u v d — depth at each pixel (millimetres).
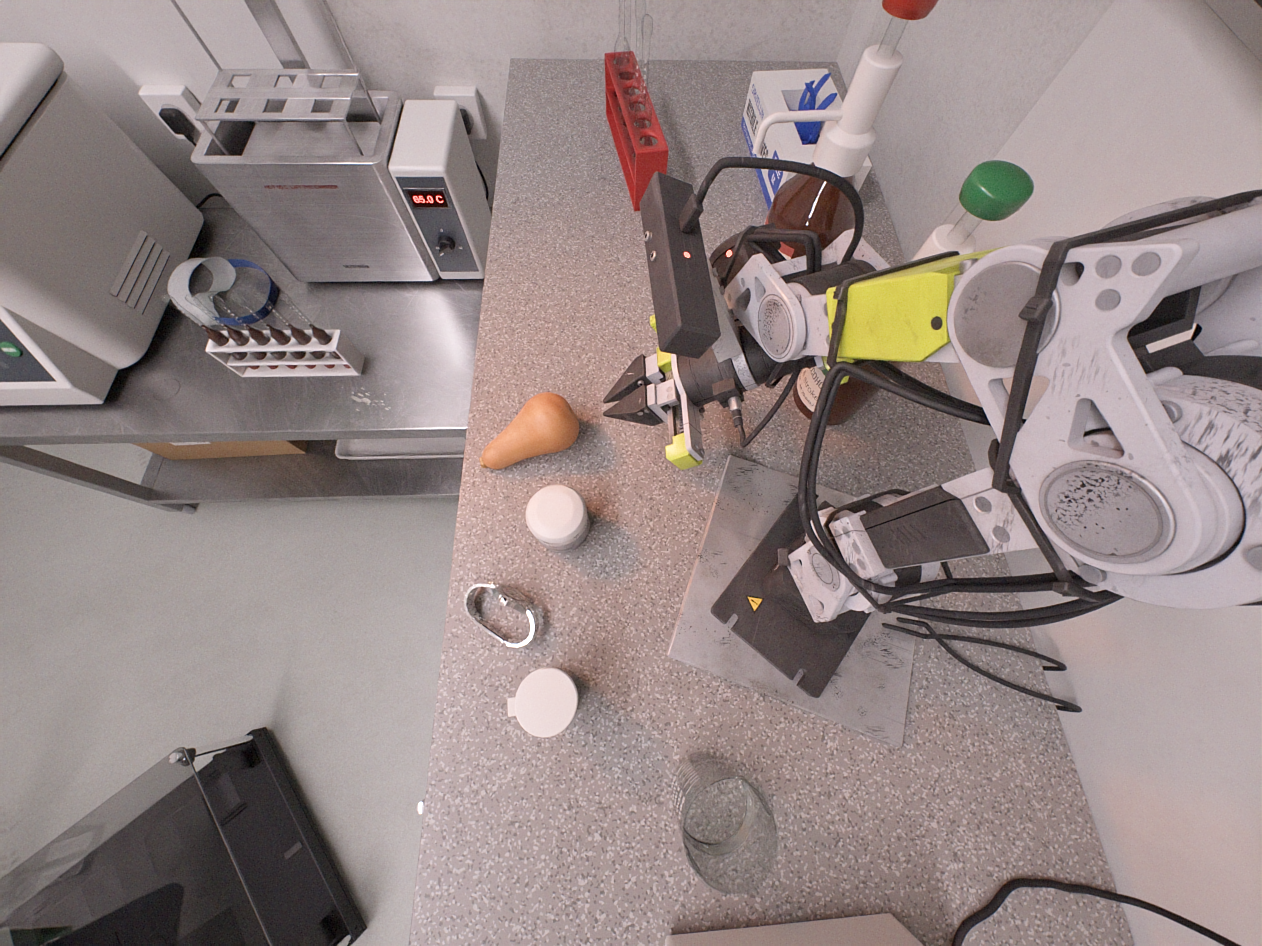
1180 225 149
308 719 1209
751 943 339
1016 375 155
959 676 442
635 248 641
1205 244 117
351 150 781
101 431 832
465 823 389
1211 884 356
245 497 1267
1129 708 413
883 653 437
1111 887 383
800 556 367
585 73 791
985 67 556
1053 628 485
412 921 364
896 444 535
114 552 1359
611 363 568
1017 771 413
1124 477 136
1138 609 404
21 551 1354
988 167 292
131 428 836
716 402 550
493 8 775
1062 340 141
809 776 408
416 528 1409
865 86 381
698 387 390
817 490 498
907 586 298
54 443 856
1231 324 152
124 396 860
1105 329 130
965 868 386
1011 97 521
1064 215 463
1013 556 532
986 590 277
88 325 784
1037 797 406
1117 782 424
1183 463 126
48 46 733
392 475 1302
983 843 392
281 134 792
